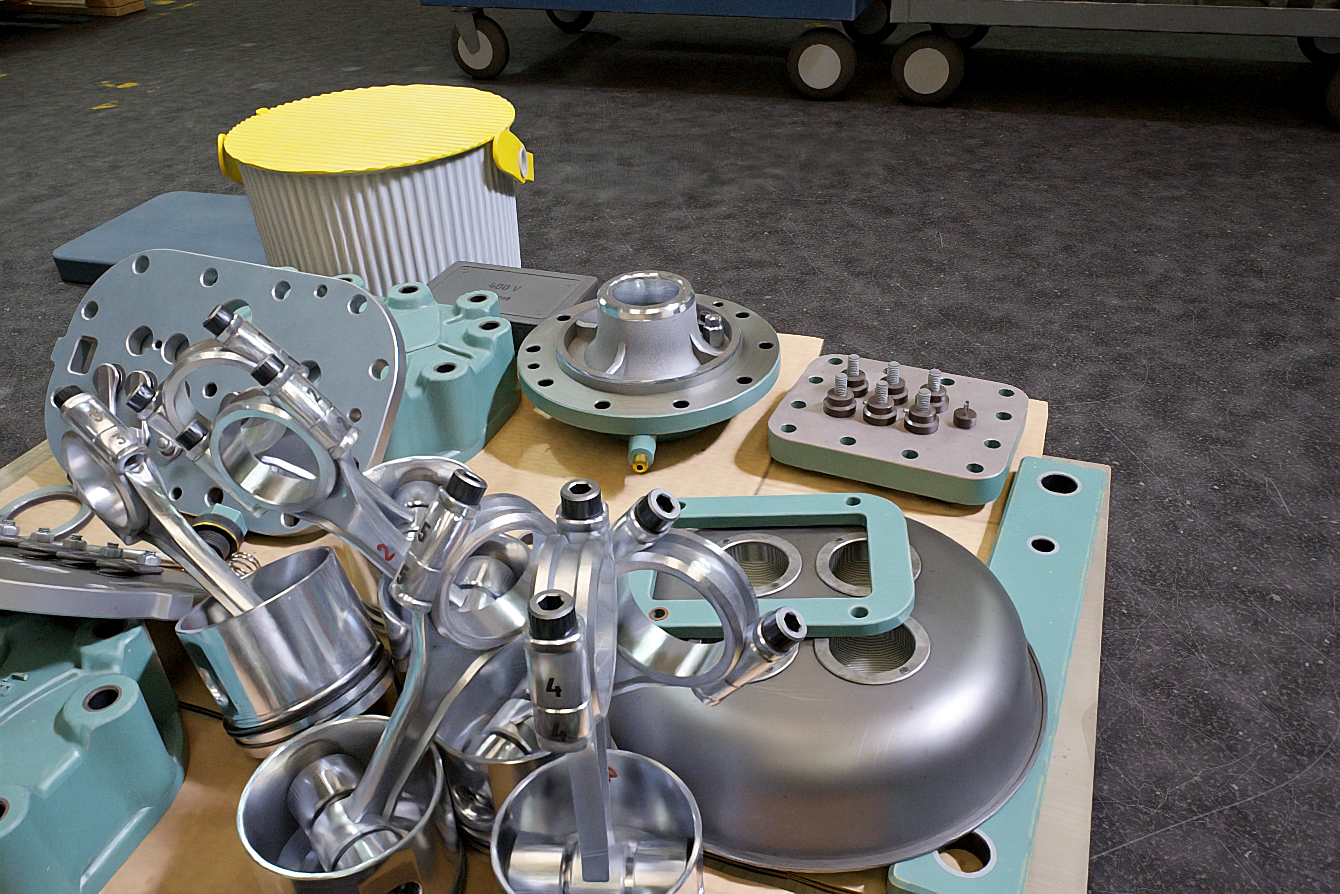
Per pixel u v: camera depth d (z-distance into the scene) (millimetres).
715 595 353
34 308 1288
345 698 470
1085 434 966
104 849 446
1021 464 649
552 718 305
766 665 361
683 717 442
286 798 426
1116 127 1688
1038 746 462
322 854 402
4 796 406
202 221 1412
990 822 438
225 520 610
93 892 439
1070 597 548
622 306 677
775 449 666
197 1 2909
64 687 464
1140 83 1885
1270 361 1061
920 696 433
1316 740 669
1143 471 915
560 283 834
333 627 470
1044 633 527
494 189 982
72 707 443
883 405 660
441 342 712
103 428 491
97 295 704
